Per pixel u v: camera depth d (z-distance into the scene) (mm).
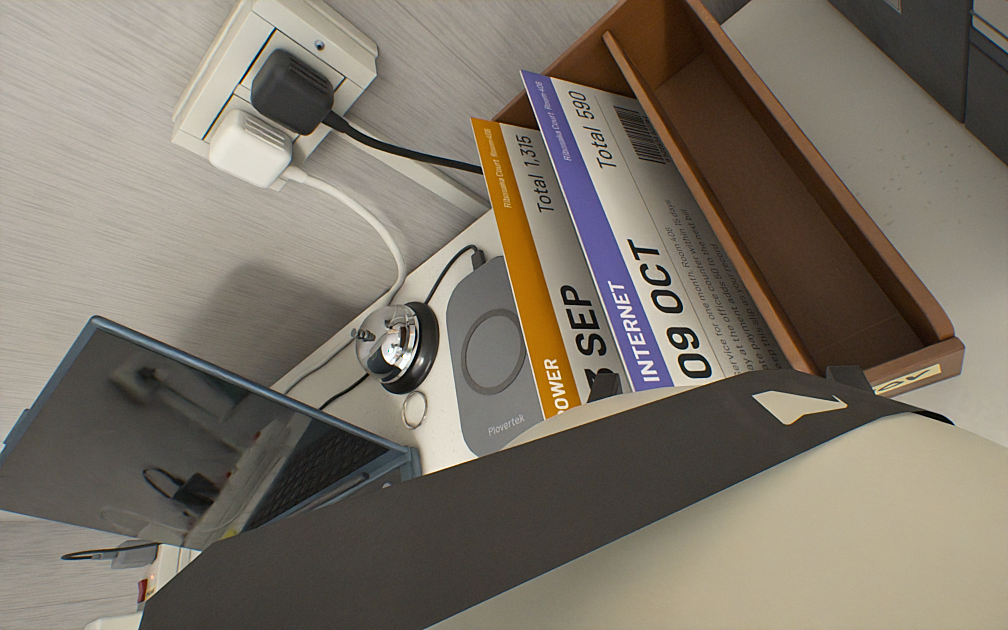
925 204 217
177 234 412
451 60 334
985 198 205
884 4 211
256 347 585
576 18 327
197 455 364
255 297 505
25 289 429
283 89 262
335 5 289
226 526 464
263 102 267
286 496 421
